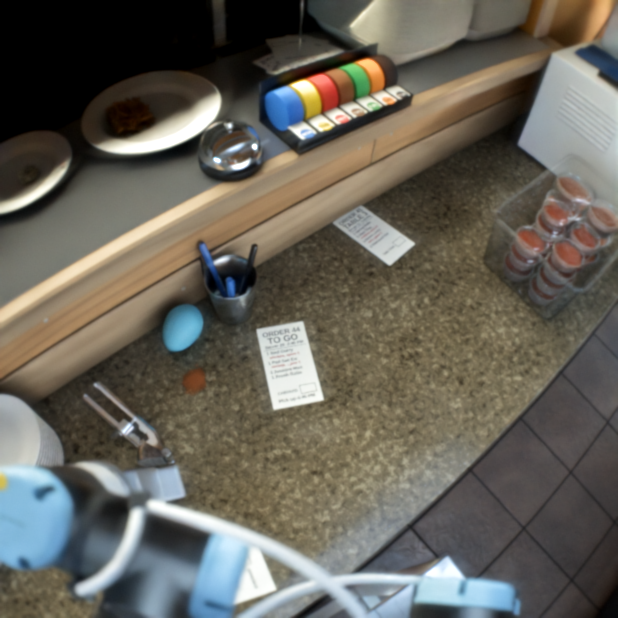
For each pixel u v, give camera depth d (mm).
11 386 657
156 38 2803
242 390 763
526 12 874
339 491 687
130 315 744
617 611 1184
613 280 922
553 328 850
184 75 714
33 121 1899
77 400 736
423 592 315
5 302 506
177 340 754
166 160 633
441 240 945
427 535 1572
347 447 722
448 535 1572
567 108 935
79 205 586
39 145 629
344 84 658
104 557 247
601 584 1441
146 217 578
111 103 679
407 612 623
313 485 690
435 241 942
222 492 677
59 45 1611
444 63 814
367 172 904
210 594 246
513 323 852
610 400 1861
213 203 600
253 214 780
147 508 264
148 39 2835
